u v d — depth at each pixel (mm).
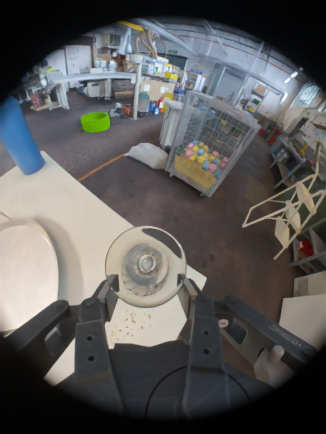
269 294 994
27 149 225
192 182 1339
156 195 1316
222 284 970
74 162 1316
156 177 1467
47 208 245
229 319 60
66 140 1537
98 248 235
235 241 1243
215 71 5903
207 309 60
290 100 4667
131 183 1327
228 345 700
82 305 54
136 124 2245
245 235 1323
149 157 1432
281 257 1290
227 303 63
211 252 1111
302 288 952
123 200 1187
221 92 6865
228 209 1475
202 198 1460
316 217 1155
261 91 2376
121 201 1176
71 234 233
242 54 4189
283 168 2463
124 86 3148
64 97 1917
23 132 191
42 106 2175
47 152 1318
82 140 1600
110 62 2528
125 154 1578
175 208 1282
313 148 2054
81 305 54
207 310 59
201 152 1312
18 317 118
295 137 2297
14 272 153
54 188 277
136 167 1488
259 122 6962
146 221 1127
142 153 1443
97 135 1746
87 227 251
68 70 2919
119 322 176
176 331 187
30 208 231
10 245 173
